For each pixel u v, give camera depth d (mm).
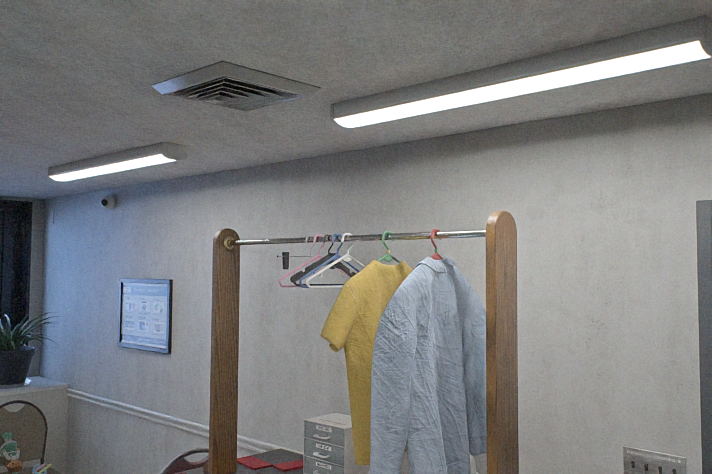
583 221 2567
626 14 1593
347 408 3359
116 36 1764
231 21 1650
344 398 3376
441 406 2333
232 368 3202
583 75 1832
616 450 2448
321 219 3543
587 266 2549
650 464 2361
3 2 1548
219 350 3153
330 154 3517
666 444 2334
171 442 4413
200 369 4227
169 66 2020
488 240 2160
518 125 2774
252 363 3881
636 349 2414
